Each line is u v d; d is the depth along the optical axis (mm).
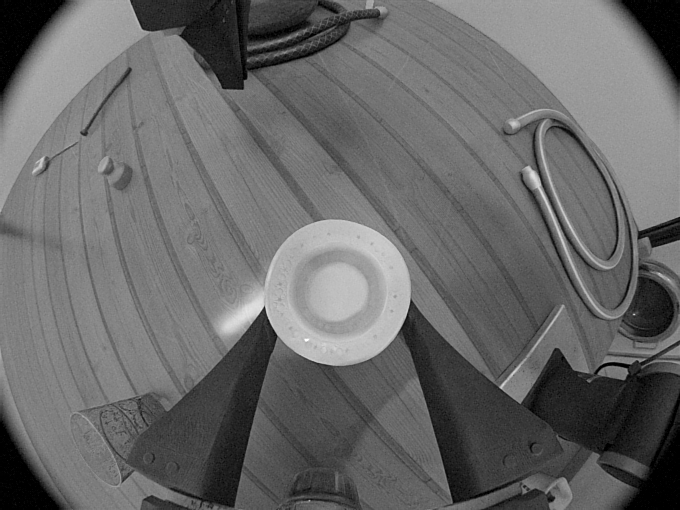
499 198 207
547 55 213
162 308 176
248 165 204
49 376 141
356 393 170
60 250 179
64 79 186
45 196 194
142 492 126
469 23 287
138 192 197
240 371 85
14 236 176
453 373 78
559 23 146
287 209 197
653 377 51
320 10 272
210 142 209
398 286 129
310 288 178
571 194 216
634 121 140
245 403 82
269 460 154
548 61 221
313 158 207
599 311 174
